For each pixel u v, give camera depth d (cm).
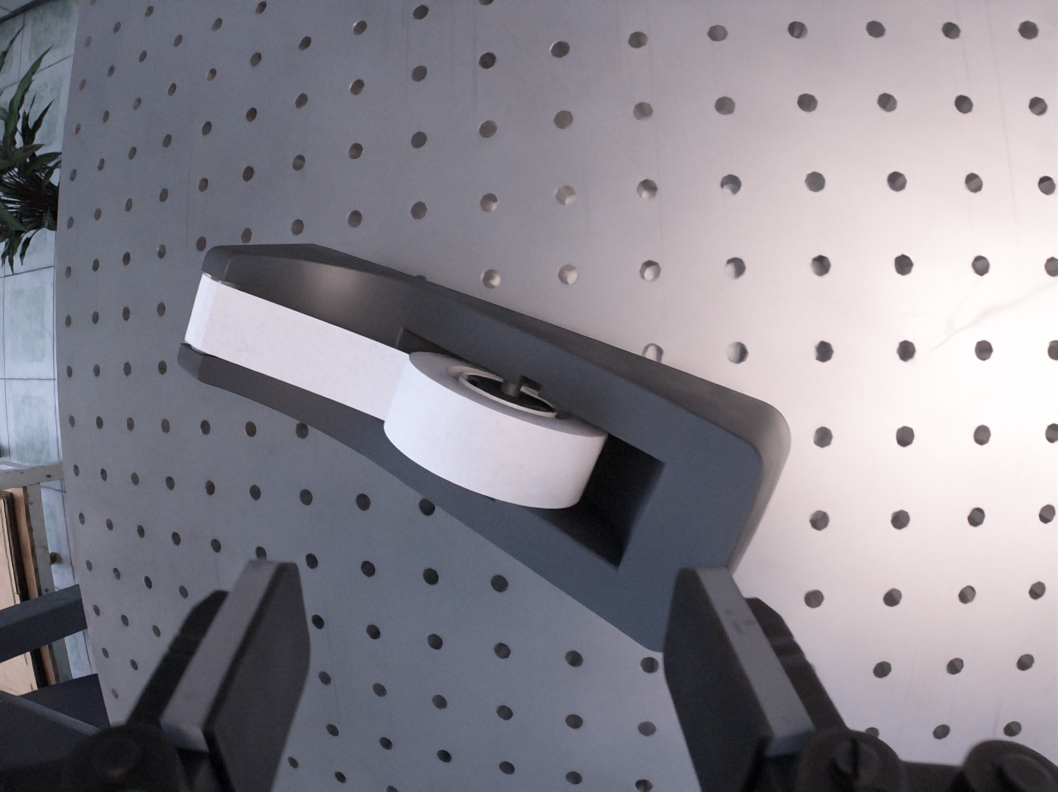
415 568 22.1
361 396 16.9
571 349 15.6
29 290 147.2
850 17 16.7
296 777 24.8
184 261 24.7
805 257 17.8
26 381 149.4
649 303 19.3
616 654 20.1
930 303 16.7
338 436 18.6
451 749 22.2
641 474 16.3
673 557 13.3
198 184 24.3
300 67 22.6
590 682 20.5
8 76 150.0
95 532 27.7
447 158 20.9
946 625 16.9
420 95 21.1
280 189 23.0
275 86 22.9
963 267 16.3
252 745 6.8
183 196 24.6
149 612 26.8
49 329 144.4
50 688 81.0
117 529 27.1
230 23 23.6
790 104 17.6
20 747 76.1
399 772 23.1
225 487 24.6
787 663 7.8
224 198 23.9
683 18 18.3
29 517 124.2
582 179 19.6
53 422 145.6
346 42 21.9
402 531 22.2
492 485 14.5
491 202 21.5
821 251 17.6
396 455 17.9
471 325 16.8
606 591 14.3
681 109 18.6
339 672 23.5
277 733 7.8
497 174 20.4
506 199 20.4
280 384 18.1
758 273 18.2
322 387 16.8
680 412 13.6
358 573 22.9
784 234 17.9
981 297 16.2
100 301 26.6
